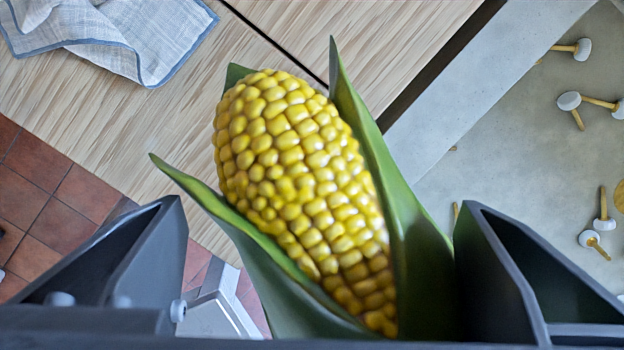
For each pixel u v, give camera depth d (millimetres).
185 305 122
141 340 57
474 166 596
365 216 117
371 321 113
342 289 114
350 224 115
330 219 115
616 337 90
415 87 451
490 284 101
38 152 1378
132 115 415
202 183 126
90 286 112
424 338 115
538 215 621
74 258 105
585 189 606
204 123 417
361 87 403
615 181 601
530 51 409
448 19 381
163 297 113
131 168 434
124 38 389
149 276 104
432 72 438
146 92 407
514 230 110
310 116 122
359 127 124
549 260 104
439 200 614
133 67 379
